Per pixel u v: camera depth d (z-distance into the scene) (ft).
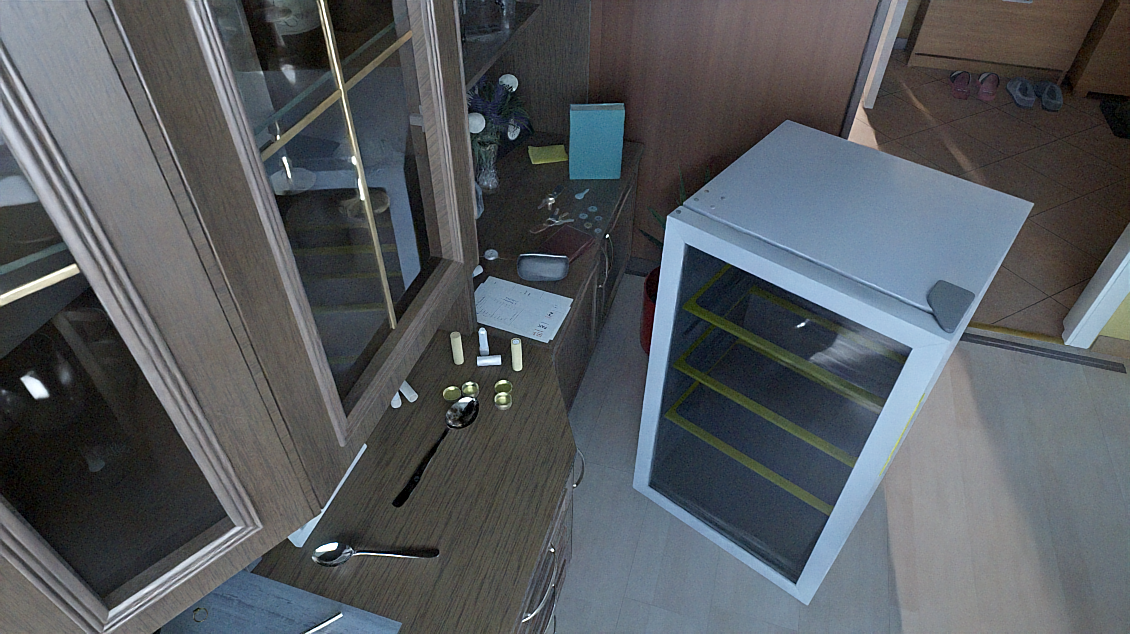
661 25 6.119
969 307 3.457
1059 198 9.158
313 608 3.507
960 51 11.597
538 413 4.417
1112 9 10.444
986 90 11.220
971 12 11.187
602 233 5.788
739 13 5.862
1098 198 9.161
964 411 6.574
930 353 3.387
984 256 3.750
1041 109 10.949
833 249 3.789
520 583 3.610
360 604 3.527
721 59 6.155
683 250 4.092
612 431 6.389
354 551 3.672
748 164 4.415
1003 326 7.403
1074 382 6.841
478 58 5.333
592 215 5.973
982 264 3.701
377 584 3.603
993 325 7.402
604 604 5.227
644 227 7.578
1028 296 7.756
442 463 4.142
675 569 5.429
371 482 4.045
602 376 6.873
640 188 7.270
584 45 6.293
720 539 5.452
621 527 5.688
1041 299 7.721
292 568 3.664
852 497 4.260
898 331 3.437
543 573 4.031
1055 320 7.478
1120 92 10.999
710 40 6.077
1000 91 11.395
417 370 4.677
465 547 3.754
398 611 3.502
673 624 5.121
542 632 4.459
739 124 6.496
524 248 5.638
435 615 3.488
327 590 3.579
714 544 5.582
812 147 4.570
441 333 4.931
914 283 3.587
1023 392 6.746
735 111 6.426
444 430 4.317
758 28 5.894
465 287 4.622
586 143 6.134
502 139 6.514
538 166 6.538
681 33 6.112
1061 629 5.106
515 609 3.512
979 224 3.960
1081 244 8.444
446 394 4.523
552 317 5.027
